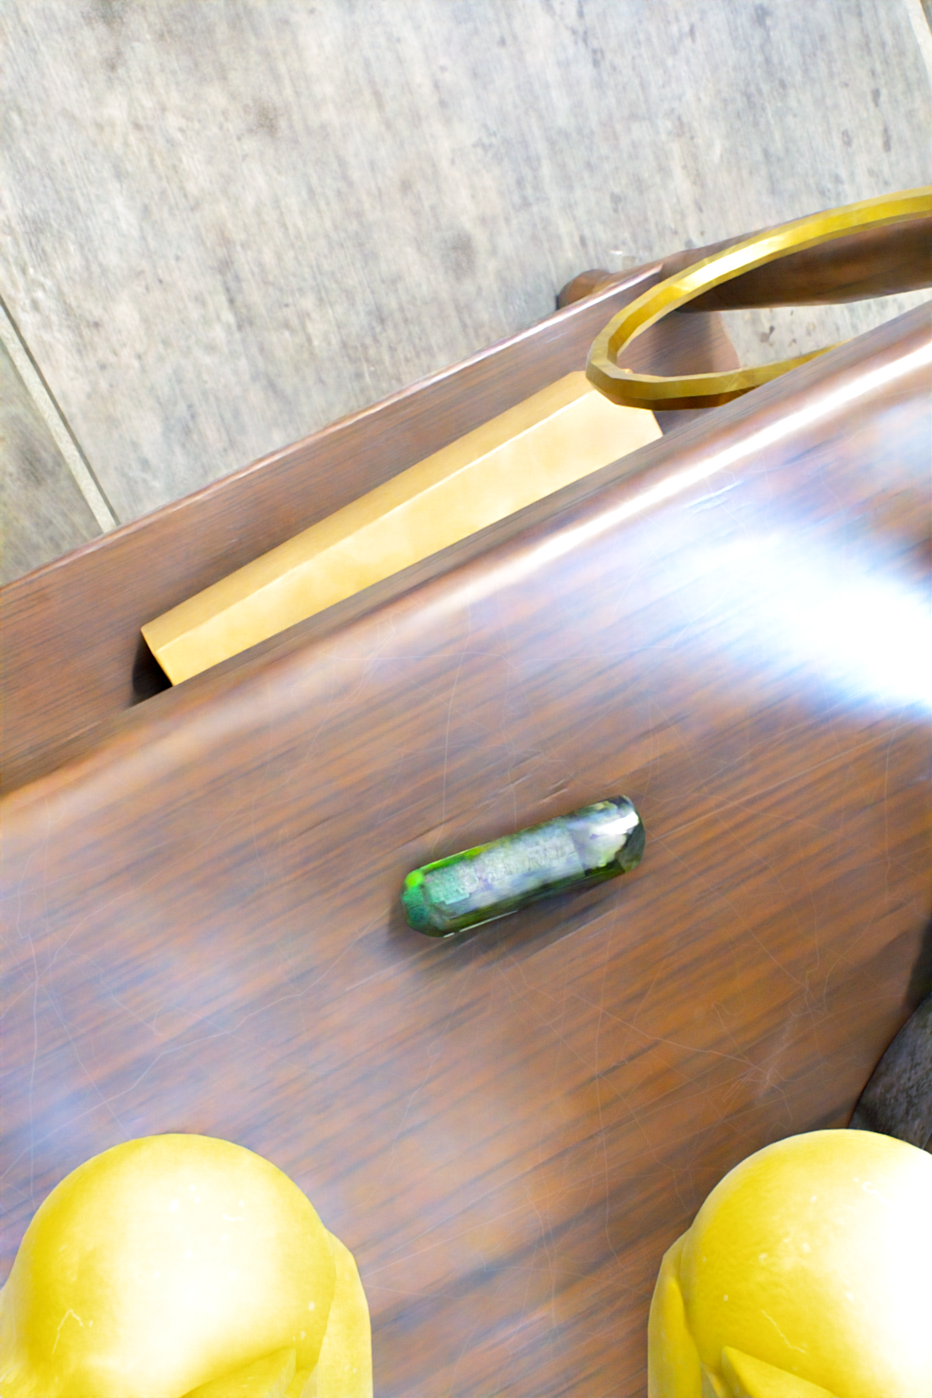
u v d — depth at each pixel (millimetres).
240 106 952
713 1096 235
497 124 994
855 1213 82
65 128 929
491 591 212
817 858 232
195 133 948
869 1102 236
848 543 224
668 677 221
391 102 975
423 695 212
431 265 999
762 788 228
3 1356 84
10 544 963
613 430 781
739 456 218
